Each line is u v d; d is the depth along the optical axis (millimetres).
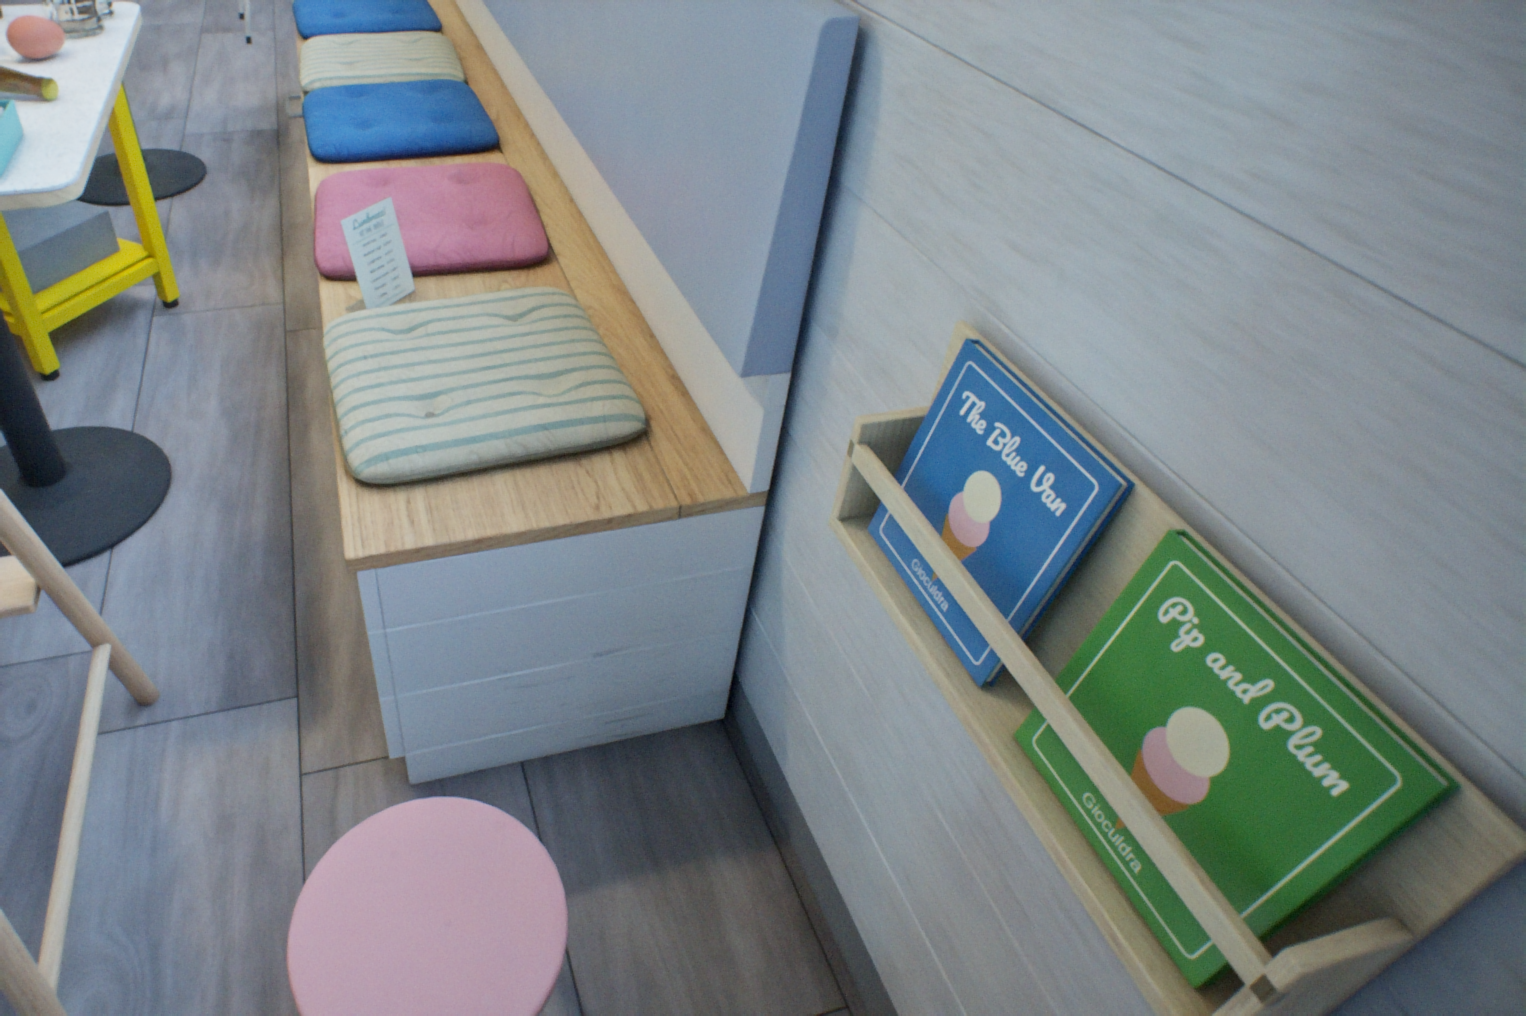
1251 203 497
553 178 1837
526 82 2018
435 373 1229
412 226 1560
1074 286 627
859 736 1023
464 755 1303
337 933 874
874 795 1008
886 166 820
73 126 1186
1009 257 684
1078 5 590
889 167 816
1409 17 413
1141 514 576
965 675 693
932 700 870
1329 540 482
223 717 1391
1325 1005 492
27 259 1986
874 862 1031
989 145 688
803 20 823
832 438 987
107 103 1280
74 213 2109
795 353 1043
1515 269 389
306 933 873
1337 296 461
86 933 1148
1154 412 578
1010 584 655
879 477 739
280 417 1961
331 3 2620
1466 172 401
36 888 1188
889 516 780
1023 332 681
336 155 1848
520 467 1153
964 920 869
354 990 836
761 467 1104
